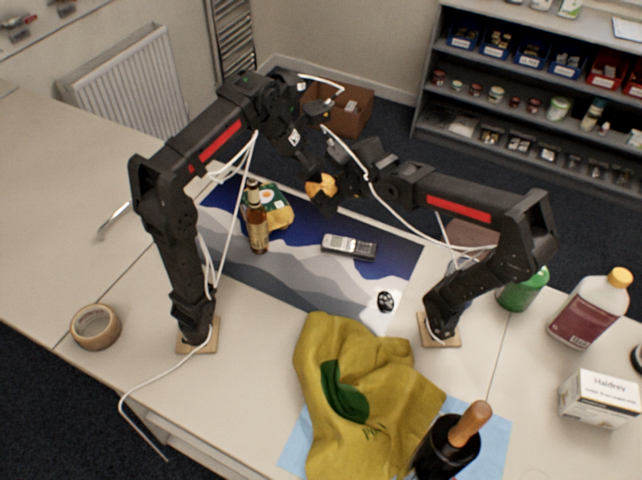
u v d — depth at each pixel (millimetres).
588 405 840
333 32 3071
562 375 957
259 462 834
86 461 1686
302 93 839
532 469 838
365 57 3094
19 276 1072
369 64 3118
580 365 973
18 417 1777
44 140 1388
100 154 1354
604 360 981
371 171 845
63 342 970
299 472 824
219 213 1216
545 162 2672
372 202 2583
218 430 867
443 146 2913
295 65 3387
